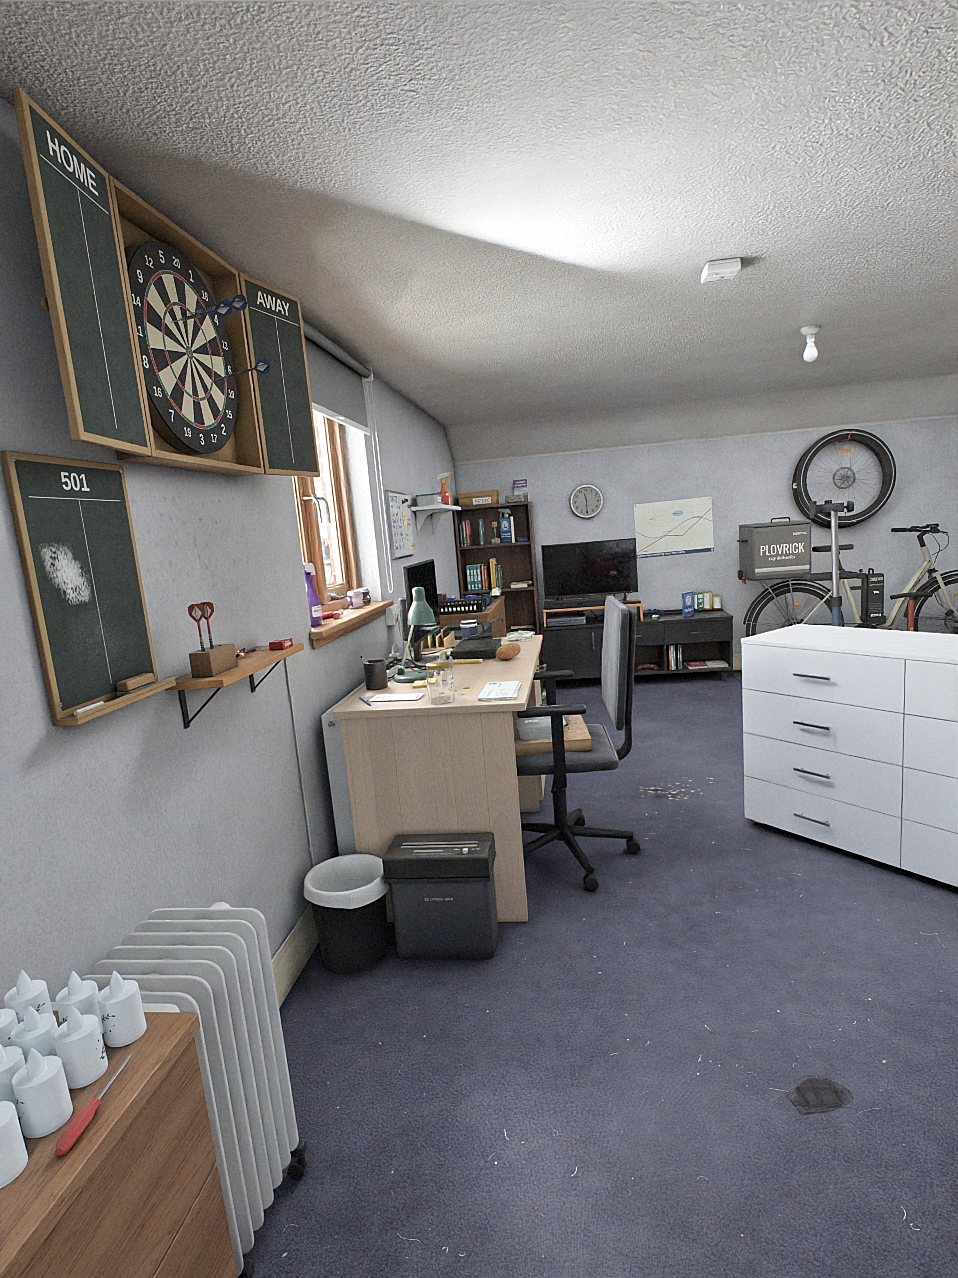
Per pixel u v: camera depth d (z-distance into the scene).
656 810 3.029
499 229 1.833
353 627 2.779
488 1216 1.298
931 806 2.210
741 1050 1.647
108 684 1.316
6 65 1.078
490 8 1.047
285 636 2.156
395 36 1.090
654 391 4.436
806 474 5.075
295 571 2.264
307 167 1.450
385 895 2.134
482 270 2.114
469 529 5.429
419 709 2.164
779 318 2.938
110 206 1.294
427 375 3.459
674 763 3.580
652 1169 1.365
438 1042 1.756
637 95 1.296
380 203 1.635
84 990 0.842
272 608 2.076
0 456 1.110
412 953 2.105
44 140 1.094
